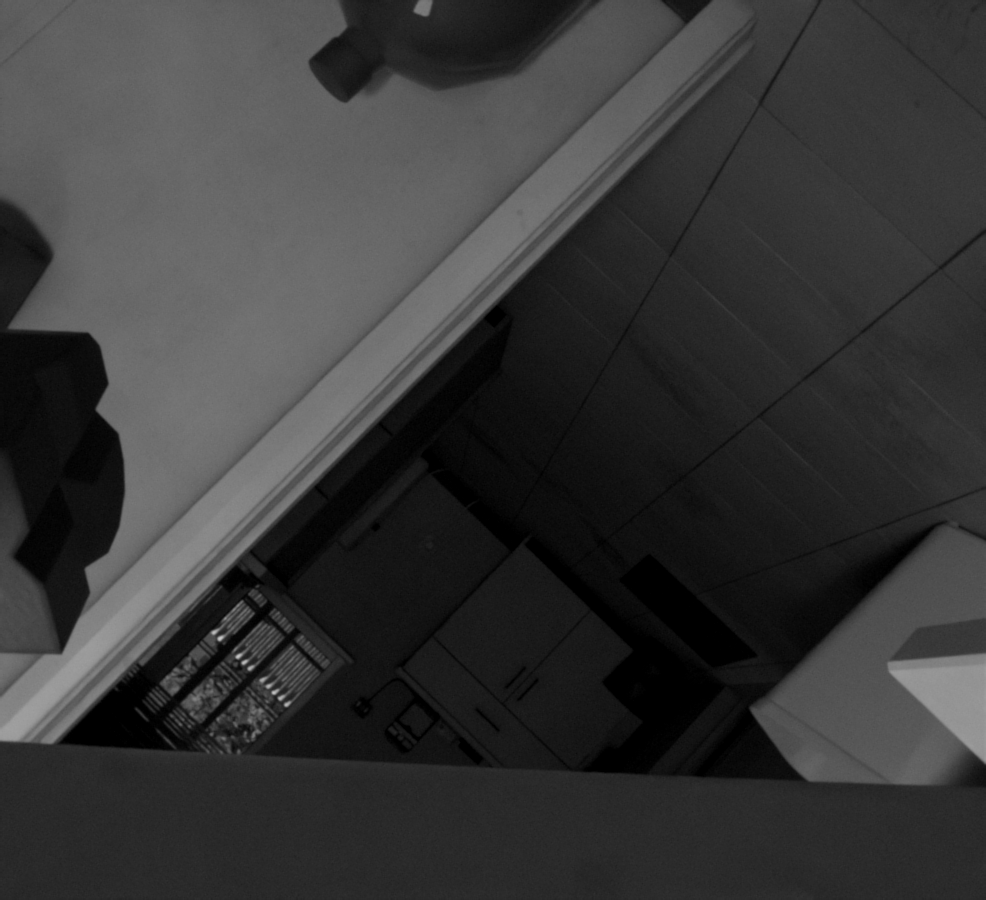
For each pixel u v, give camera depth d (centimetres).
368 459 350.7
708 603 451.2
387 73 166.2
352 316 160.4
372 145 164.4
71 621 9.6
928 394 215.2
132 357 157.8
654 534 433.6
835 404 246.2
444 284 160.2
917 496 249.8
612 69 168.2
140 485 155.2
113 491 10.3
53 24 164.5
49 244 159.6
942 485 237.6
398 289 161.4
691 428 321.0
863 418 241.5
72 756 5.2
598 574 565.4
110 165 161.8
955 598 233.7
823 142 181.7
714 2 169.1
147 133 162.8
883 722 224.1
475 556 651.0
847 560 308.6
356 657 638.8
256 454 155.1
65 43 164.2
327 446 158.2
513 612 605.1
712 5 169.0
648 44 169.2
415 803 5.0
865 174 179.9
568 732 597.3
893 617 237.2
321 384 157.1
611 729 598.7
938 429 221.9
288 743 629.7
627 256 267.4
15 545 8.8
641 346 302.8
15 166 161.0
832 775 253.6
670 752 532.9
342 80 146.6
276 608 650.7
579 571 595.1
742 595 408.2
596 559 542.7
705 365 281.6
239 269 160.5
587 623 606.4
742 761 416.4
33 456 8.8
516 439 481.0
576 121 166.7
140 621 151.6
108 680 155.2
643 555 470.2
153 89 163.8
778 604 384.3
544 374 384.1
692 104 172.6
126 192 161.3
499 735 595.1
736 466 317.3
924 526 258.4
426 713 596.6
